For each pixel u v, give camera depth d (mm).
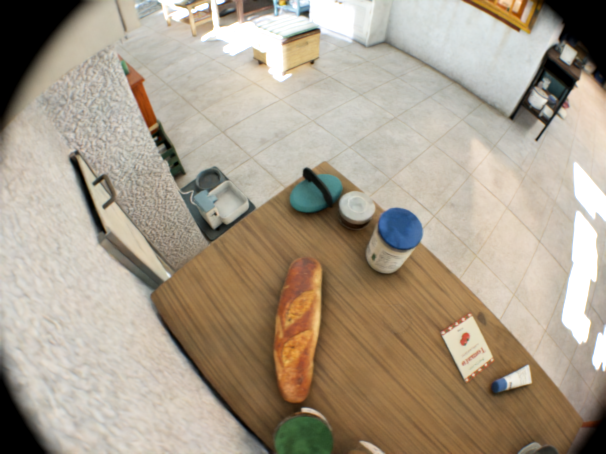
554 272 1485
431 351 508
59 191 357
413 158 1791
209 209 1365
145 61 2354
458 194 1689
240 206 1484
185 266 562
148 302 536
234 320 522
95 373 184
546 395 455
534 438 413
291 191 645
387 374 489
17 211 185
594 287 1444
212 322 518
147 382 269
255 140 1799
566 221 1673
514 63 1700
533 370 483
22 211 198
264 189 1635
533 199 1729
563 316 1356
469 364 493
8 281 129
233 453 310
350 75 2178
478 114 2090
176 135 1820
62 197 361
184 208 1141
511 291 1426
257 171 1689
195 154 1742
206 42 2467
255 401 461
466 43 1921
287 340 466
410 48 2403
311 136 1827
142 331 383
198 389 414
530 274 1474
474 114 2082
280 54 1906
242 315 527
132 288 486
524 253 1534
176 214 1127
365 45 2440
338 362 498
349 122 1904
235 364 488
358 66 2256
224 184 1559
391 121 1937
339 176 668
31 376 102
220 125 1859
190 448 229
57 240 264
